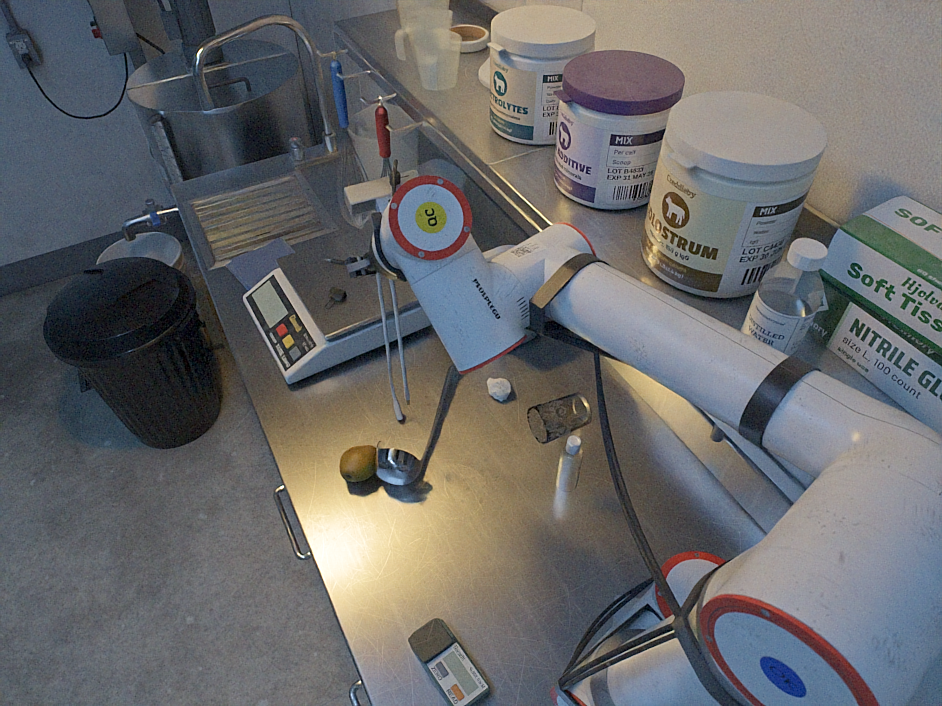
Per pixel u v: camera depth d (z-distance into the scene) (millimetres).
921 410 606
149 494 2184
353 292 1358
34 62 2343
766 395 512
